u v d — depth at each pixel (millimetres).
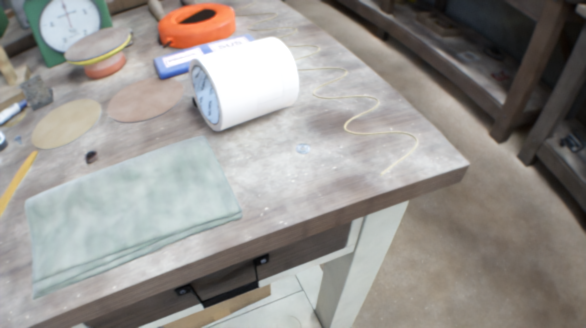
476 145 1549
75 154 470
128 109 506
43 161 472
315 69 525
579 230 1287
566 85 1052
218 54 384
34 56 673
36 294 360
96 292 362
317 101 483
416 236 1324
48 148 483
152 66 568
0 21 709
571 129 1333
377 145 433
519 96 1290
